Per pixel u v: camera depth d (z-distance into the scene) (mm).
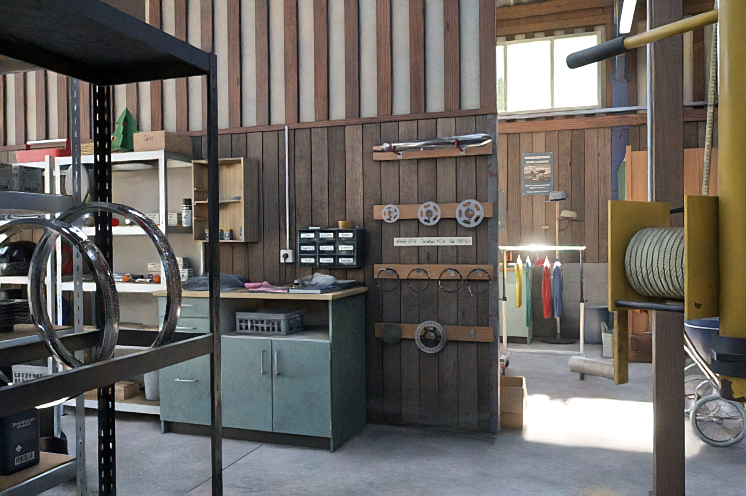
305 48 4228
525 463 3330
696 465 3275
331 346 3517
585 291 7382
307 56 4224
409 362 3981
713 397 3558
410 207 3940
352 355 3827
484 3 3797
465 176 3845
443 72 3918
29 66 1953
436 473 3201
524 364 5935
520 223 7641
